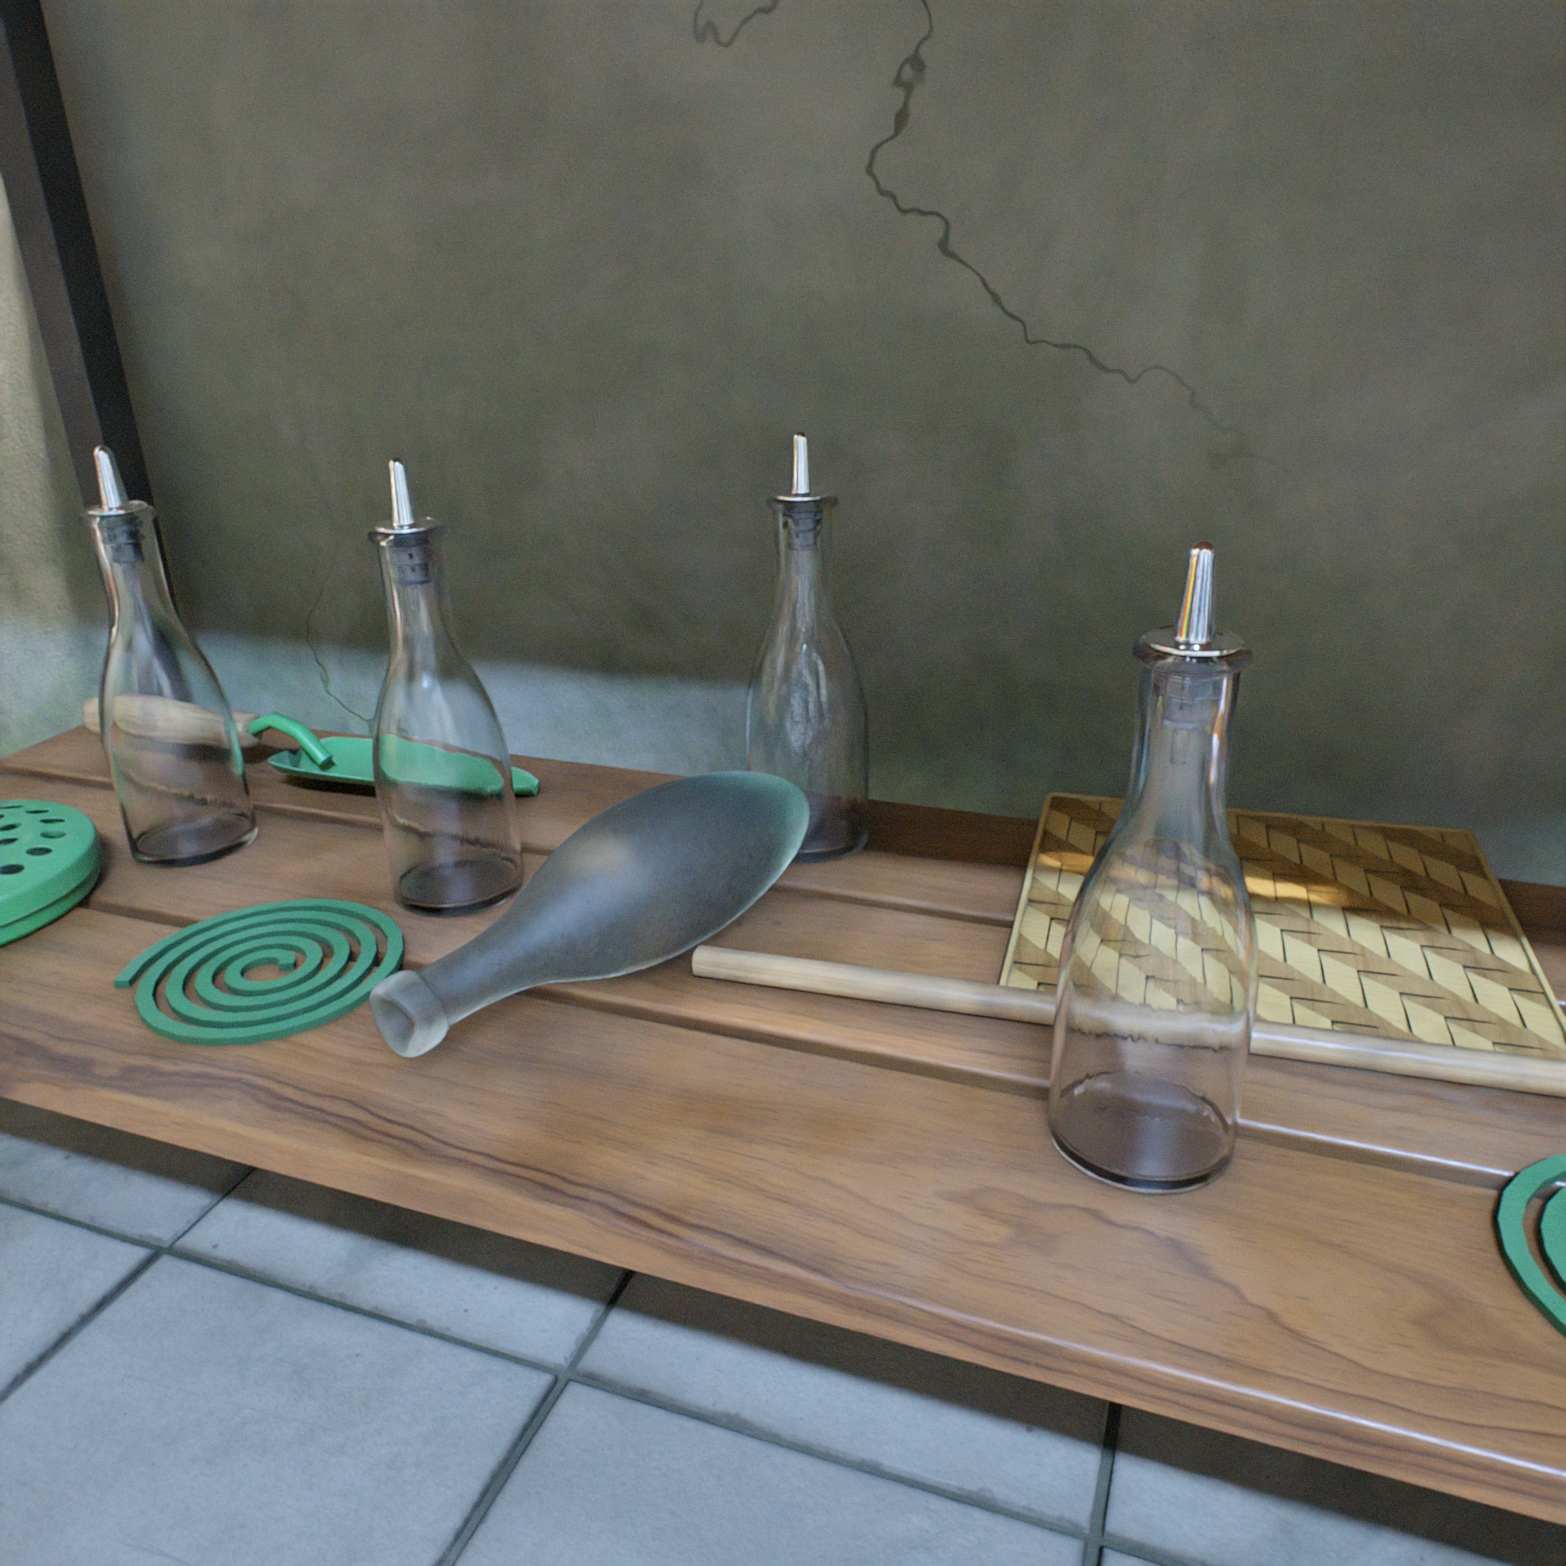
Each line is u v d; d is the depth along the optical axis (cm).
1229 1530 51.9
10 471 87.7
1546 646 58.0
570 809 67.1
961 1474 54.6
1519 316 53.4
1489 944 51.9
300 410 77.2
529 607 76.9
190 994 51.4
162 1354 61.7
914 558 67.0
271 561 82.6
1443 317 54.4
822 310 63.7
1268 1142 42.3
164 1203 71.5
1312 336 56.5
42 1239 69.2
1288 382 57.5
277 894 59.2
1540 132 50.8
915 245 60.9
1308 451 58.3
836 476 66.8
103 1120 46.2
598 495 72.2
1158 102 55.1
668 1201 39.6
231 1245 68.3
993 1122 42.6
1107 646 65.2
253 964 53.1
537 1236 40.1
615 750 78.7
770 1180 40.3
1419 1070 43.9
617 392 69.3
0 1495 54.9
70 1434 57.6
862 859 60.8
